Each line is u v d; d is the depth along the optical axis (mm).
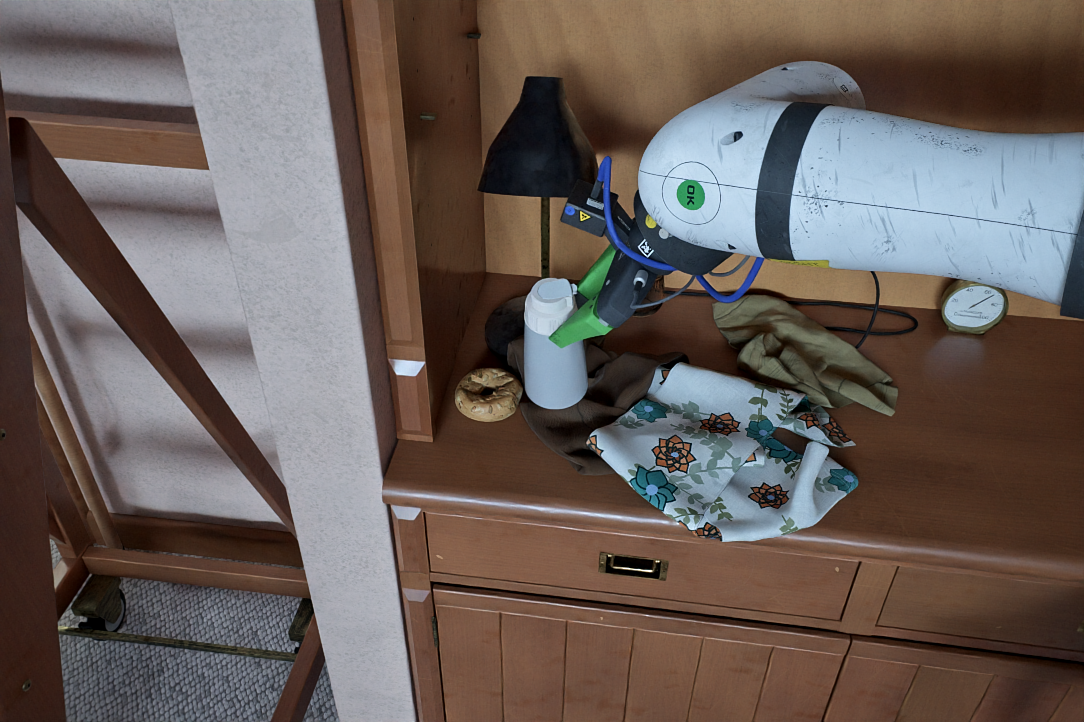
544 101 961
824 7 1113
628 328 1304
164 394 1688
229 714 1669
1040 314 1331
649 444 1075
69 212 803
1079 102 1143
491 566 1155
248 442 1218
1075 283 499
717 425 1119
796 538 1016
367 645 1297
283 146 825
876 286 1248
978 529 1018
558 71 1205
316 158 828
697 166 600
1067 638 1089
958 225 528
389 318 996
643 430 1096
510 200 1332
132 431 1761
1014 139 528
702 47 1161
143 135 1151
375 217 922
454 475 1073
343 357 970
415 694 1385
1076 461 1103
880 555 1011
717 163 592
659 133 626
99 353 1645
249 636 1796
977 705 1192
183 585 1891
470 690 1335
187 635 1798
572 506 1041
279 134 818
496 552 1137
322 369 985
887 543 1007
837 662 1178
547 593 1172
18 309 740
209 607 1849
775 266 1340
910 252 553
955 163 529
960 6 1093
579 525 1084
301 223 873
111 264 872
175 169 1387
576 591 1161
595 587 1152
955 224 529
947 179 529
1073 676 1129
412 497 1060
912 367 1241
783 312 1306
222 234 1449
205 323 1568
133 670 1738
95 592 1723
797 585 1098
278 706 1484
